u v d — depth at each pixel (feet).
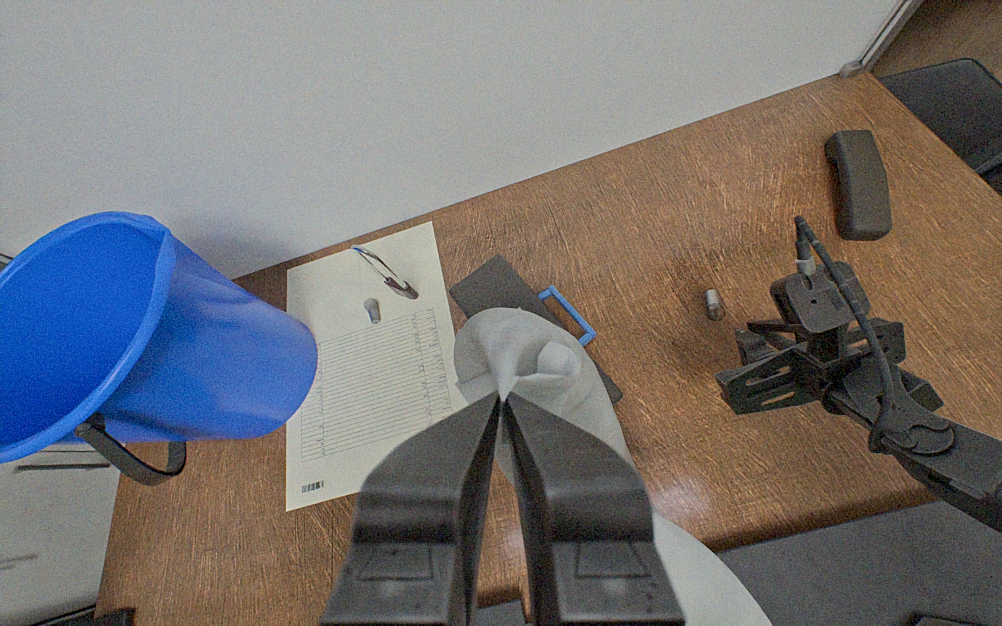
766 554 1.219
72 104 1.256
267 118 1.456
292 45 1.256
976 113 2.853
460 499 0.217
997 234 1.518
